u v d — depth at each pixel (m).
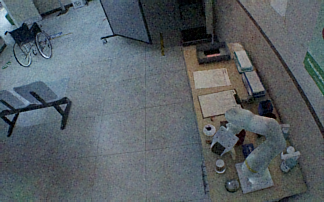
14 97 2.253
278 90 1.337
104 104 2.833
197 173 1.985
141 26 2.983
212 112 1.520
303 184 1.056
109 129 2.543
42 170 2.330
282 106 1.309
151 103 2.677
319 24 0.754
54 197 2.076
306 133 1.028
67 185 2.149
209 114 1.514
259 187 1.106
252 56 1.745
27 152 2.554
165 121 2.458
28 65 3.982
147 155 2.220
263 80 1.589
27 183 2.243
